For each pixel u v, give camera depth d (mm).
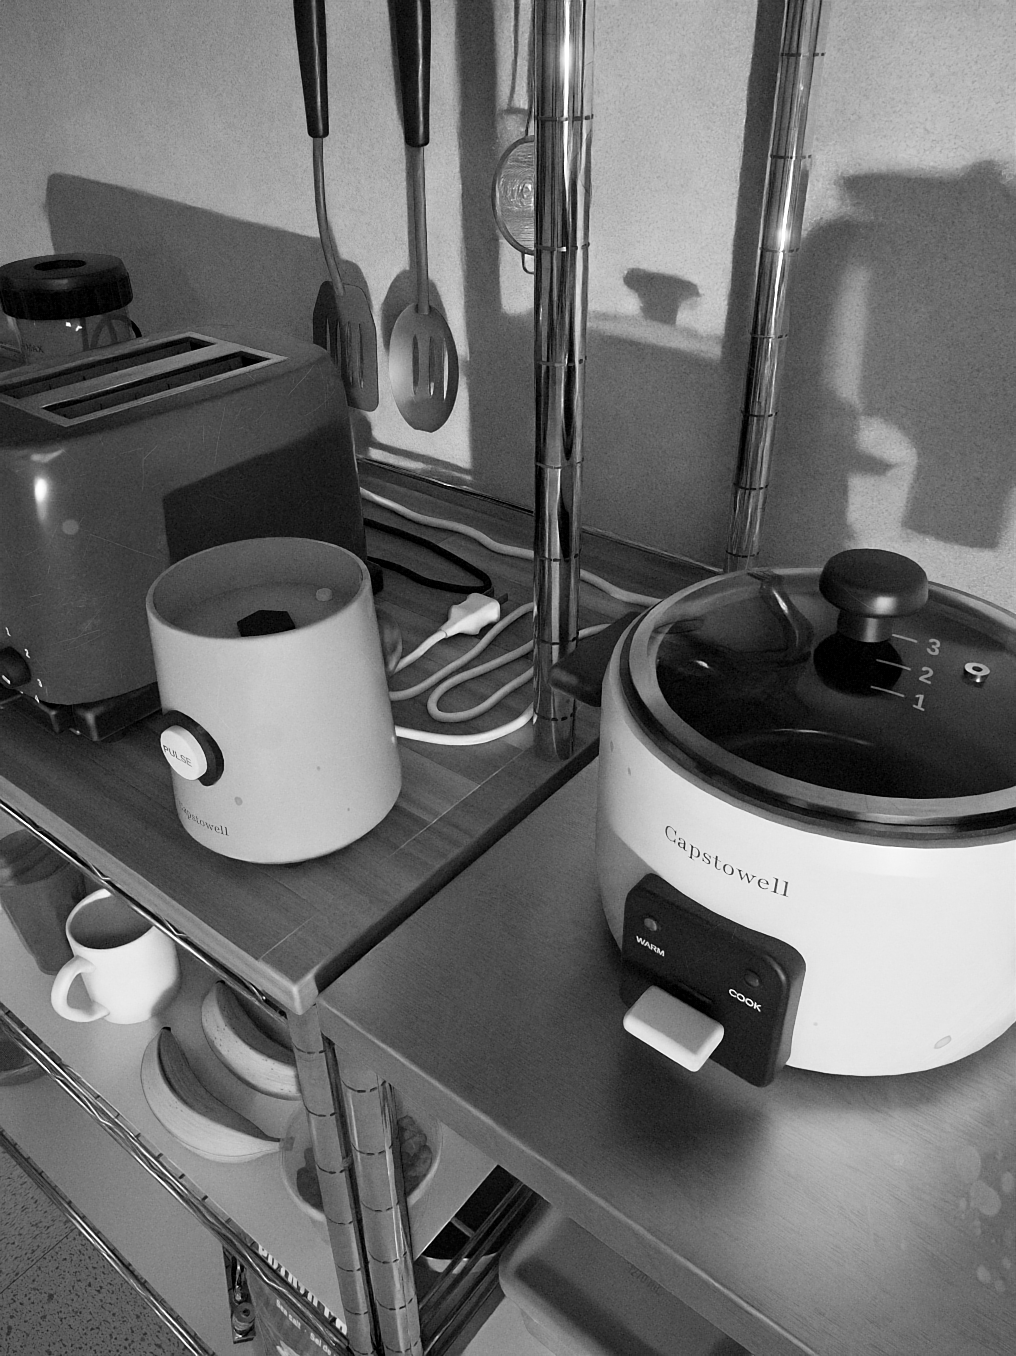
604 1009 467
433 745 632
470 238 821
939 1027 399
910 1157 406
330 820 529
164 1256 1112
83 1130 1237
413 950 497
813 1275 369
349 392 893
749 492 713
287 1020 524
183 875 541
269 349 688
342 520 718
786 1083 434
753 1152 408
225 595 559
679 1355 630
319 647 485
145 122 1000
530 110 665
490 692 679
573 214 455
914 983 383
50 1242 1287
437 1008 468
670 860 403
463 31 746
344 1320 717
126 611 606
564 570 548
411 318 810
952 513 676
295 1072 844
